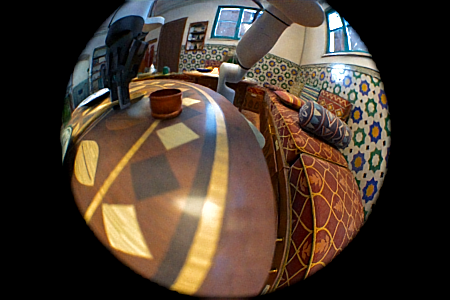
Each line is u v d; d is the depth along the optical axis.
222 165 0.075
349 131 0.300
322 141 0.415
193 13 1.225
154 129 0.093
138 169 0.054
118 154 0.055
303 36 1.031
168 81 0.329
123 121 0.091
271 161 0.563
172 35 1.671
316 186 0.188
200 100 0.182
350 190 0.138
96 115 0.064
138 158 0.061
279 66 1.659
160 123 0.104
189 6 1.050
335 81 0.548
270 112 0.938
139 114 0.111
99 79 0.771
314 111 0.373
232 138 0.106
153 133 0.088
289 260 0.068
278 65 1.654
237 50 0.248
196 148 0.085
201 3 0.992
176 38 1.726
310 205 0.157
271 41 0.174
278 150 0.503
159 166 0.062
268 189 0.063
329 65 0.590
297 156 0.347
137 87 0.242
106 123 0.078
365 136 0.201
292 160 0.367
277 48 1.449
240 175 0.071
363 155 0.199
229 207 0.050
